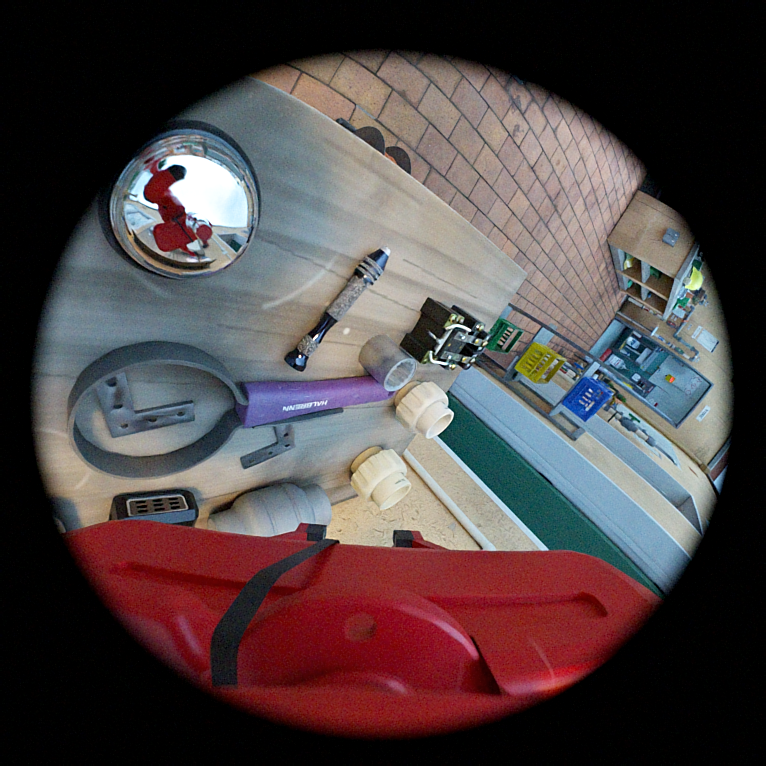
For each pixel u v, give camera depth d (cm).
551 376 196.8
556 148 146.6
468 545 62.4
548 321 312.5
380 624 5.7
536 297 255.3
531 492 161.9
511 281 40.4
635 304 495.8
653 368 682.4
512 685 5.0
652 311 469.6
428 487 72.4
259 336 23.0
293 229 19.2
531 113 120.6
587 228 229.7
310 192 18.2
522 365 183.1
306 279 22.2
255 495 33.1
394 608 5.8
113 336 16.4
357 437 43.1
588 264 280.5
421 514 63.9
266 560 9.6
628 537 131.9
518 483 166.9
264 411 24.9
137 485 24.6
